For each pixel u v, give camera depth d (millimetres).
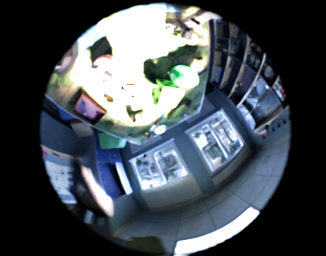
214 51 724
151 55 264
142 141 1102
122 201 1067
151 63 312
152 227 495
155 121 858
